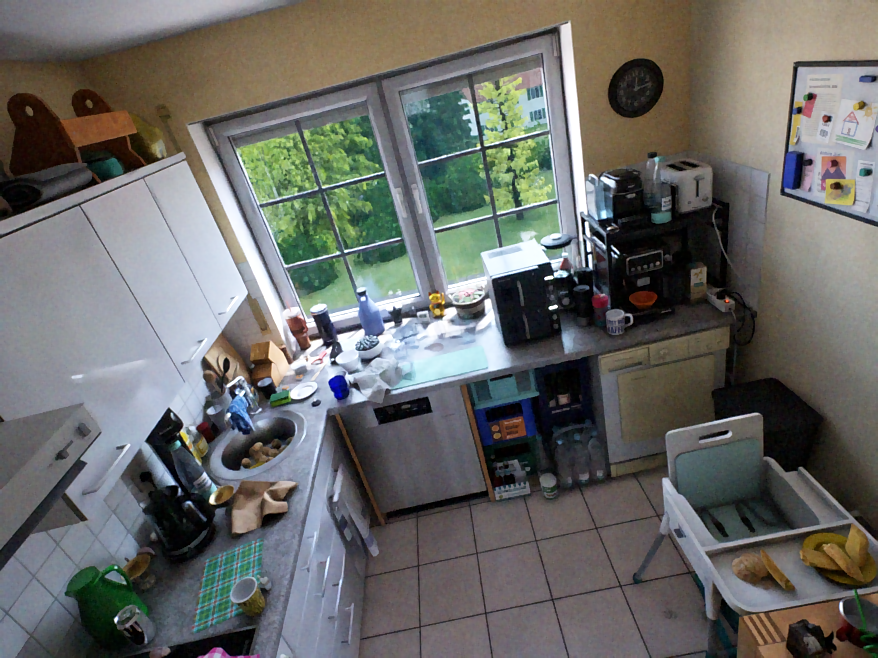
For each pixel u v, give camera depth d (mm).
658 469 2657
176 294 1841
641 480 2621
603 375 2359
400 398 2335
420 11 2128
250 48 2154
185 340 1828
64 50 1881
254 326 2772
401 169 2626
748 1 1835
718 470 1729
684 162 2329
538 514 2585
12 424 1062
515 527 2549
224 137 2491
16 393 1128
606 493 2601
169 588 1653
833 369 1842
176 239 1932
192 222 2086
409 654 2131
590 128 2391
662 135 2428
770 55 1787
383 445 2487
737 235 2233
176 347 1763
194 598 1595
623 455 2606
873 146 1459
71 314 1334
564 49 2336
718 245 2406
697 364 2325
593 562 2293
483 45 2219
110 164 1630
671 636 1962
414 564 2501
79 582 1434
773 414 1979
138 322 1593
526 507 2642
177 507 1700
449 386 2320
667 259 2233
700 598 2057
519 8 2146
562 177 2678
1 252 1176
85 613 1443
